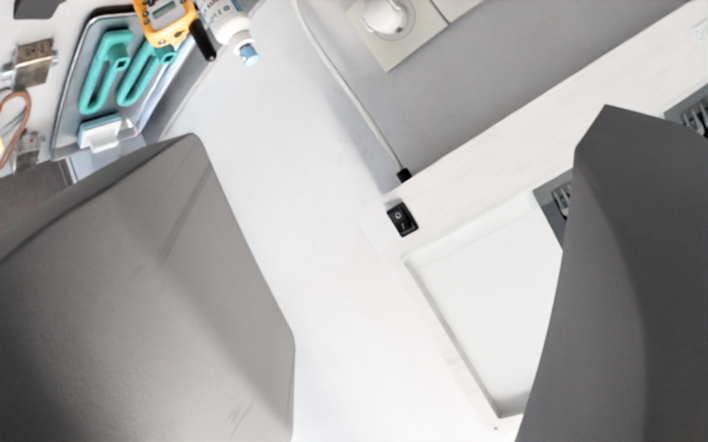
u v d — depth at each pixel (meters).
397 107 0.414
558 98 0.280
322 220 0.509
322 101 0.457
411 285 0.401
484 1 0.333
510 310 0.367
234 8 0.378
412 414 0.537
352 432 0.619
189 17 0.317
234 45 0.385
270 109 0.498
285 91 0.478
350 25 0.410
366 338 0.533
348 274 0.514
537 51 0.325
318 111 0.463
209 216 0.069
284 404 0.085
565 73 0.318
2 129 0.339
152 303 0.051
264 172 0.534
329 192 0.490
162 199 0.055
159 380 0.051
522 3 0.316
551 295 0.341
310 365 0.611
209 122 0.562
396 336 0.506
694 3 0.183
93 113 0.486
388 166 0.440
